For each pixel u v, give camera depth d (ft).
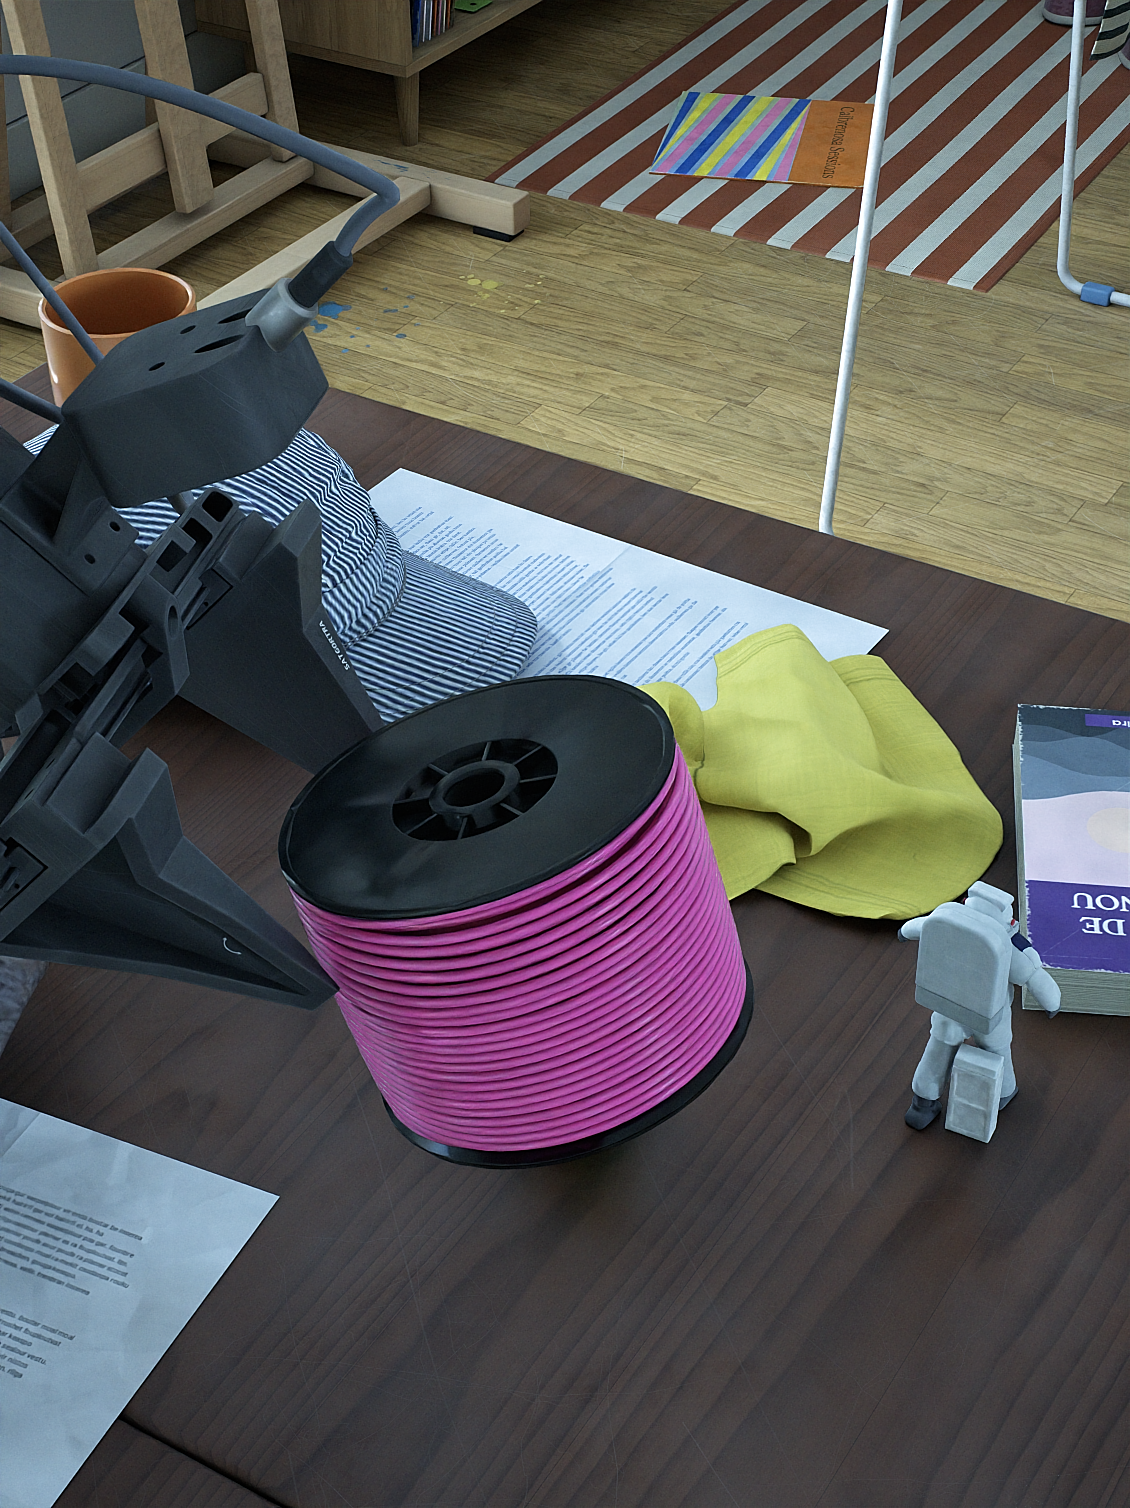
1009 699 3.642
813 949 3.186
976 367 9.651
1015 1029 3.058
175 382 1.653
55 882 1.701
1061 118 11.698
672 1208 2.819
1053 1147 2.892
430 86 12.146
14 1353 2.652
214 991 3.130
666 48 12.546
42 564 1.799
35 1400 2.600
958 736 3.567
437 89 12.112
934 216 10.789
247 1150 2.900
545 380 9.595
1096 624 3.805
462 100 11.991
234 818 3.423
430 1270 2.746
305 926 1.872
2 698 1.825
